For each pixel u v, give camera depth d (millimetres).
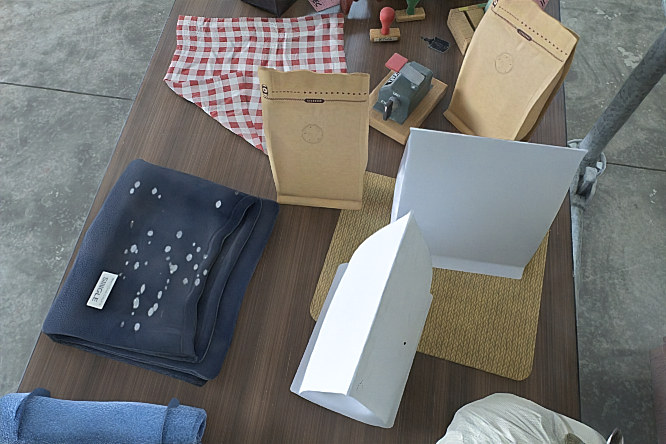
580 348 1505
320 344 643
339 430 709
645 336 1522
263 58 998
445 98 961
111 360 747
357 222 843
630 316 1548
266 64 992
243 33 1025
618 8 2112
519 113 792
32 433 649
